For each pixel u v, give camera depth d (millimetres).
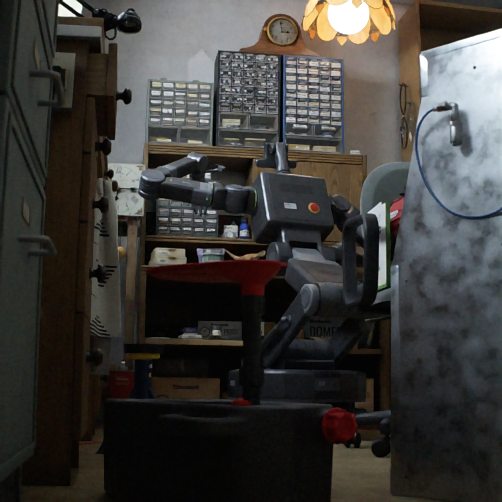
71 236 1668
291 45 4239
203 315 4196
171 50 4390
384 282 2565
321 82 4302
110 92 1730
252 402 1364
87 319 1860
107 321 2442
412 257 1581
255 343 1379
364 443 2891
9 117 888
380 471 1971
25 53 1001
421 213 1576
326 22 4198
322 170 4110
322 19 4180
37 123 1178
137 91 4331
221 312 4211
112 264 2468
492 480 1405
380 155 4485
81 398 1637
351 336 3100
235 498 1240
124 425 1391
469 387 1460
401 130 4347
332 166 4120
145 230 3938
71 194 1680
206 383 3683
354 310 2597
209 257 3663
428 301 1544
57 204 1673
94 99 1724
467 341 1474
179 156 4044
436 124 1572
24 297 1110
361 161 4147
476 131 1506
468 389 1461
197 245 4036
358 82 4525
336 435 1329
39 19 1104
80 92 1711
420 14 4416
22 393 1112
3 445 933
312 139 4193
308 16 4107
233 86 4126
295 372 2996
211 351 4177
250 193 3362
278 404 1444
